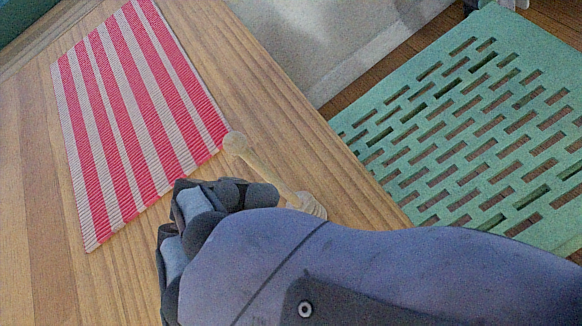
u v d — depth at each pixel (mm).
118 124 442
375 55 1304
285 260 84
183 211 122
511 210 535
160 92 437
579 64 584
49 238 408
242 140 212
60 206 424
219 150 367
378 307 72
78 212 402
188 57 451
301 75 1233
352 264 79
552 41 617
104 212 386
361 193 290
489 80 633
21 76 600
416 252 76
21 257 412
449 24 1282
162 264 128
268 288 83
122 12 555
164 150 392
